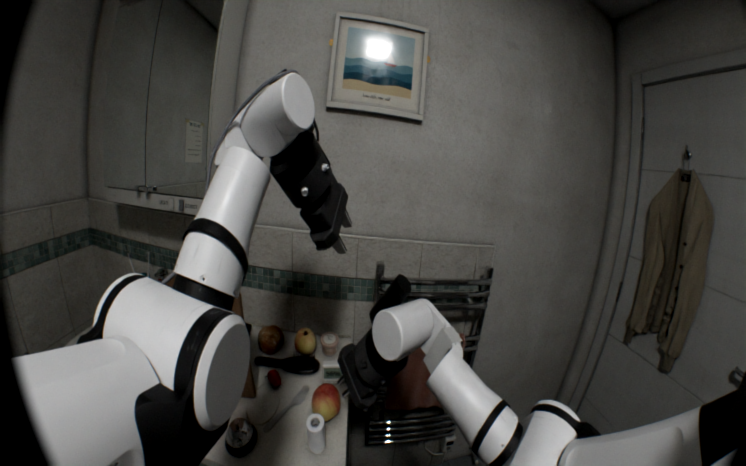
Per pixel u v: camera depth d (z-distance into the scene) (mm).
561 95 786
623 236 803
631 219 761
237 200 188
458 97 728
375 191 734
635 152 737
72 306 404
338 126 689
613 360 761
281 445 372
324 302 753
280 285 723
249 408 428
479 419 213
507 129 770
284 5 601
